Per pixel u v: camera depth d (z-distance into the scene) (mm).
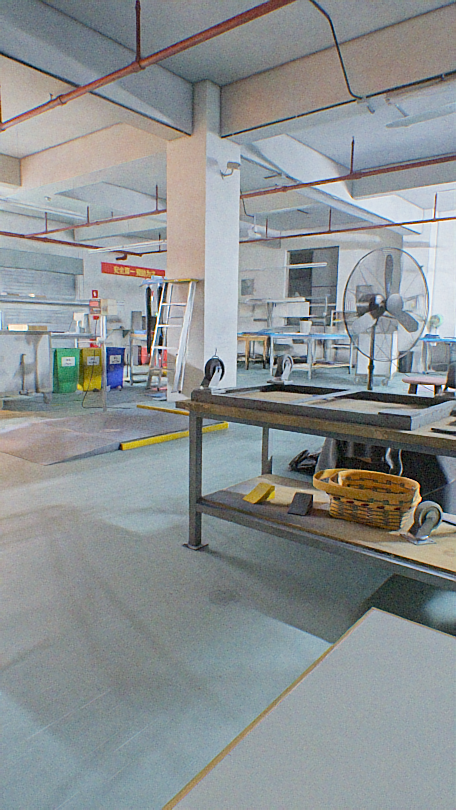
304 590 1835
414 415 1546
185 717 1228
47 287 12980
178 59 5096
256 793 167
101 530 2345
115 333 14813
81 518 2488
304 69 5015
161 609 1696
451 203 10621
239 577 1923
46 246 12877
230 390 2255
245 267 14763
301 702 208
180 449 3932
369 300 3764
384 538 1773
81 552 2114
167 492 2901
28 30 4161
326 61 4868
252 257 14575
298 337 9786
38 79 4481
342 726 196
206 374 2047
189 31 4611
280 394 2327
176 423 4656
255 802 164
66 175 7515
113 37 4727
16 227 12234
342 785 170
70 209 11728
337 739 189
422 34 4320
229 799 165
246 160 6489
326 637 1556
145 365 12517
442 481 2294
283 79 5168
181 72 5354
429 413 1637
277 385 2521
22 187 8254
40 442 3949
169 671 1391
